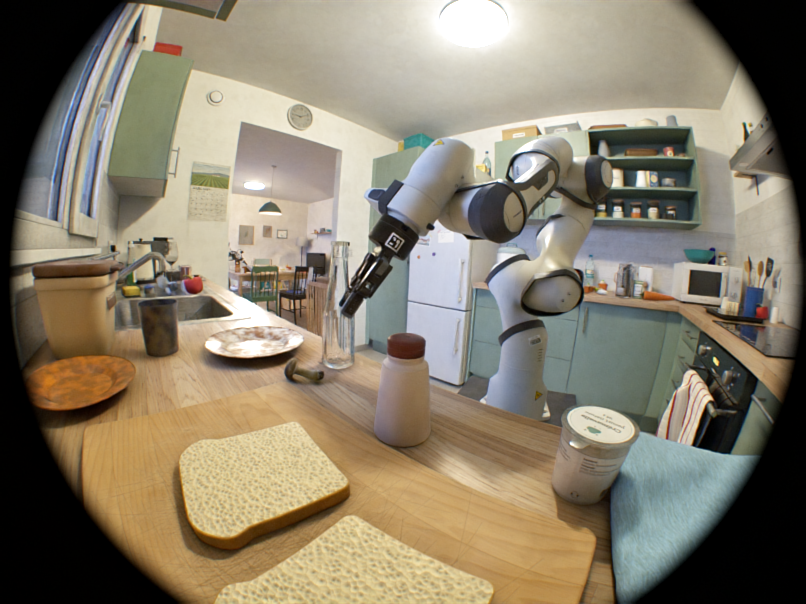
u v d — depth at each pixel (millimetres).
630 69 1249
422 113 2444
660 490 133
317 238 7369
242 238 6334
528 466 214
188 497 112
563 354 1737
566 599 69
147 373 305
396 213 432
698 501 105
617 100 1657
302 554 98
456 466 221
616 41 1052
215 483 132
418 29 1317
